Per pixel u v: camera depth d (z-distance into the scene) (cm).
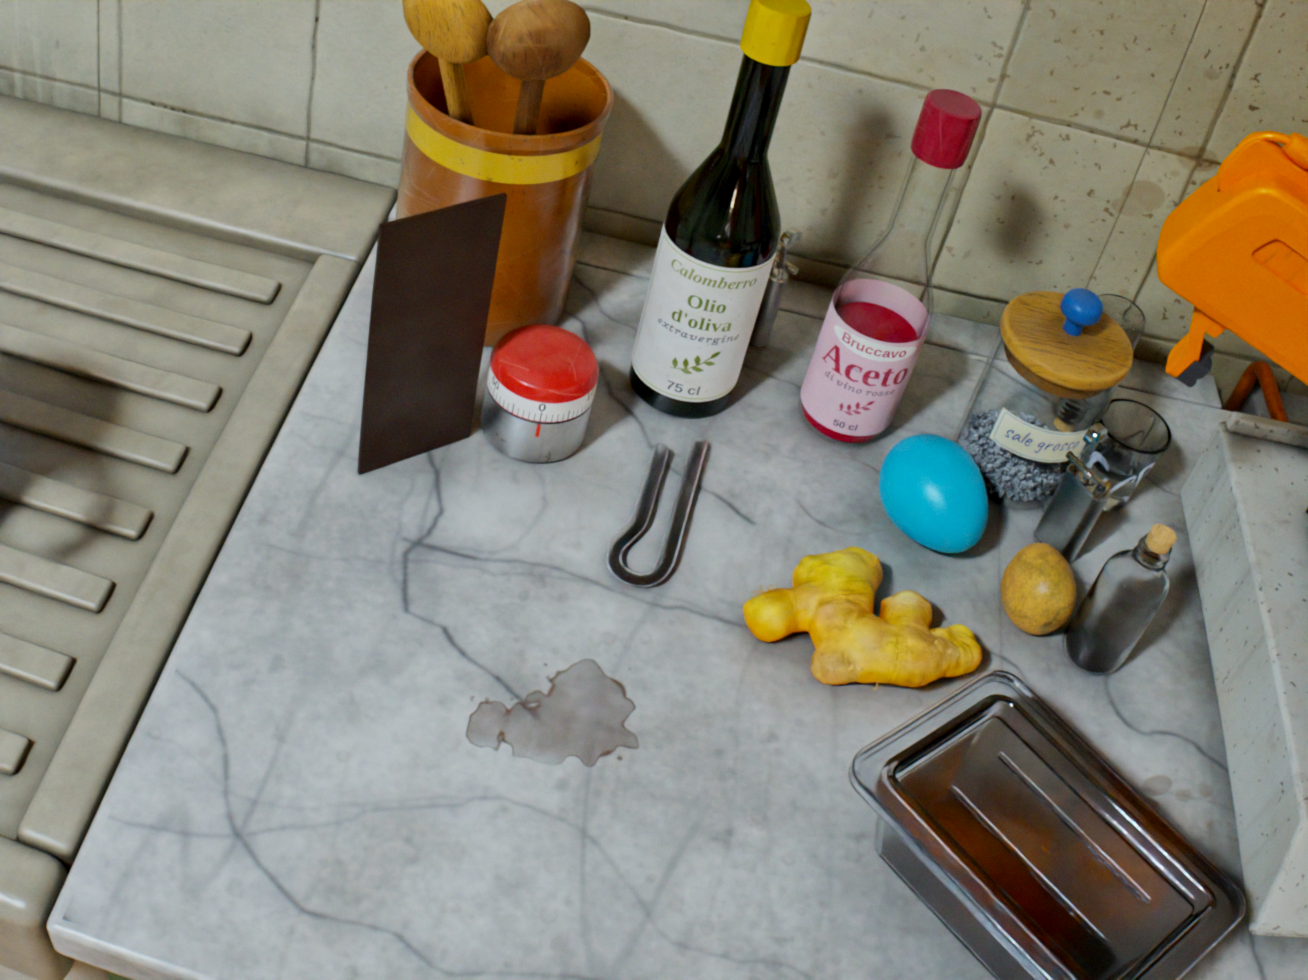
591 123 81.8
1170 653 75.9
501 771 63.4
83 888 53.5
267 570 70.8
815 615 71.6
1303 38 84.5
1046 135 91.4
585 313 93.3
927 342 97.3
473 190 81.7
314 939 54.1
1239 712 67.9
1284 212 54.0
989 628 75.8
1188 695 73.3
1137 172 91.9
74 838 55.6
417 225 69.7
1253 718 66.1
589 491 80.0
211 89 99.6
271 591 69.7
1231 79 86.9
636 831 61.8
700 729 67.4
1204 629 77.8
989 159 93.1
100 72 100.3
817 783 65.6
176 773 59.6
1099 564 81.3
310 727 63.4
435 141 81.2
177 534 71.5
